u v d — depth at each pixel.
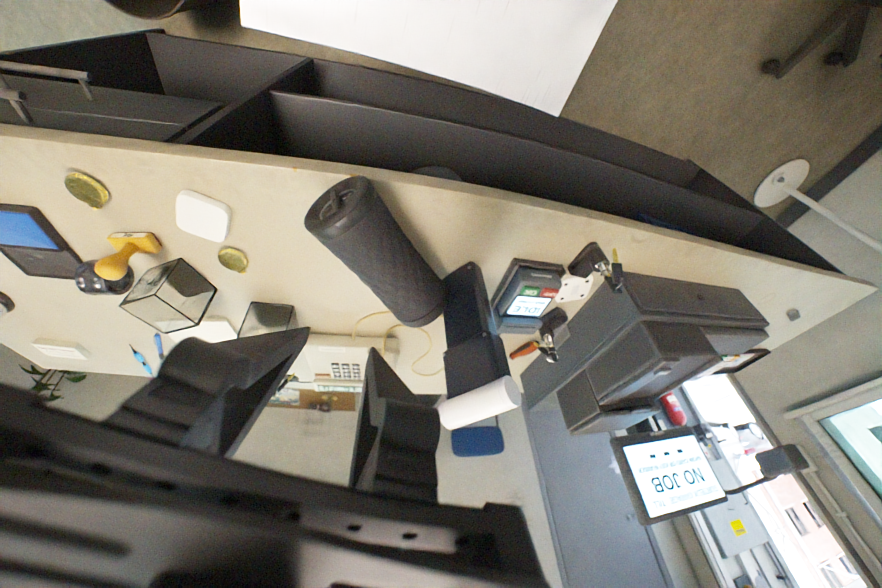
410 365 0.699
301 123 0.650
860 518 1.179
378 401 0.105
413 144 0.723
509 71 0.398
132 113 0.374
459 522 0.073
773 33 0.936
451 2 0.331
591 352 0.544
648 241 0.467
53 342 0.509
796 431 1.492
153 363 0.612
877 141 1.250
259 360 0.100
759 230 1.023
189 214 0.335
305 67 0.798
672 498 0.538
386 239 0.330
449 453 2.172
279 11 0.317
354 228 0.298
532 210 0.404
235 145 0.494
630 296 0.468
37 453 0.052
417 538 0.070
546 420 2.565
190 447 0.065
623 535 1.999
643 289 0.490
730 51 0.984
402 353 0.653
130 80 0.717
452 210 0.393
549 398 0.676
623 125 1.202
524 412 2.558
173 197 0.328
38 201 0.303
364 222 0.302
